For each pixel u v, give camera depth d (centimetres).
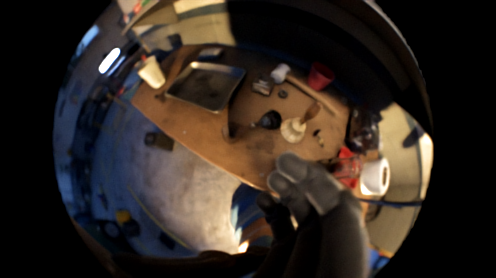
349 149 27.6
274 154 31.4
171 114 37.0
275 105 35.9
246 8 23.7
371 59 13.3
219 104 36.4
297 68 41.7
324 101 32.8
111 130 146.2
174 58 50.3
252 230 50.6
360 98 32.7
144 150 126.0
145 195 106.5
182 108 37.4
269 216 6.7
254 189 108.8
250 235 46.4
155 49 66.0
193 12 27.8
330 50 25.6
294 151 31.3
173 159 120.9
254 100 36.7
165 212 100.8
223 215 101.4
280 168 5.7
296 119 28.2
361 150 22.8
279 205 6.8
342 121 33.4
